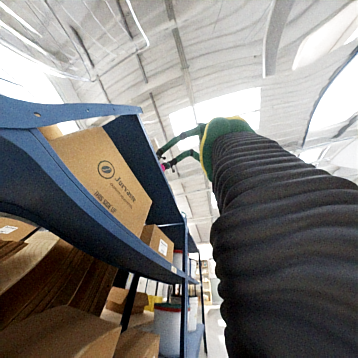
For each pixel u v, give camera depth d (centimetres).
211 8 113.9
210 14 150.0
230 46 177.3
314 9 146.8
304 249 11.6
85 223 22.7
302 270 9.9
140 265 47.4
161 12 152.4
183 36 176.8
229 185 31.5
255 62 189.7
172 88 242.4
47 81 177.5
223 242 19.6
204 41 179.7
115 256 41.1
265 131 285.6
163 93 249.6
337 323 8.1
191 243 121.3
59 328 16.0
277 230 15.6
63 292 37.4
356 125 239.2
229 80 223.2
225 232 20.5
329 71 180.7
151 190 69.4
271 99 230.8
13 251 29.0
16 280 26.3
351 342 7.6
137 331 32.1
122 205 29.3
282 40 143.6
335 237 11.5
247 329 8.9
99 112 21.3
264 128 277.9
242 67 199.7
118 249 32.8
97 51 188.3
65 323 17.0
